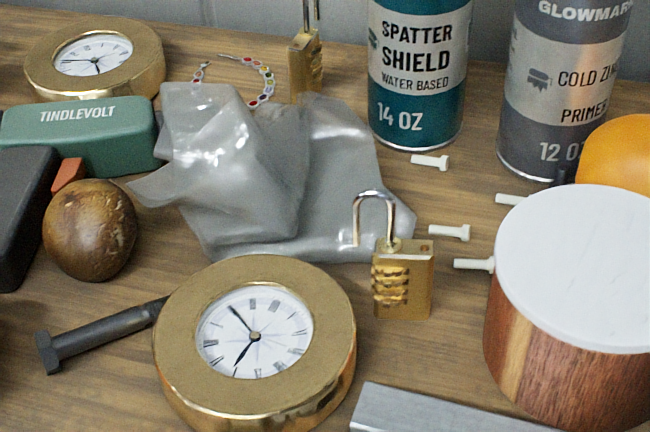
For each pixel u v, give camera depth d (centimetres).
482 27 60.7
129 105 51.4
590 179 43.7
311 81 56.0
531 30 44.3
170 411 39.5
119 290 45.3
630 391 35.2
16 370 41.5
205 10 67.1
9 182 47.2
